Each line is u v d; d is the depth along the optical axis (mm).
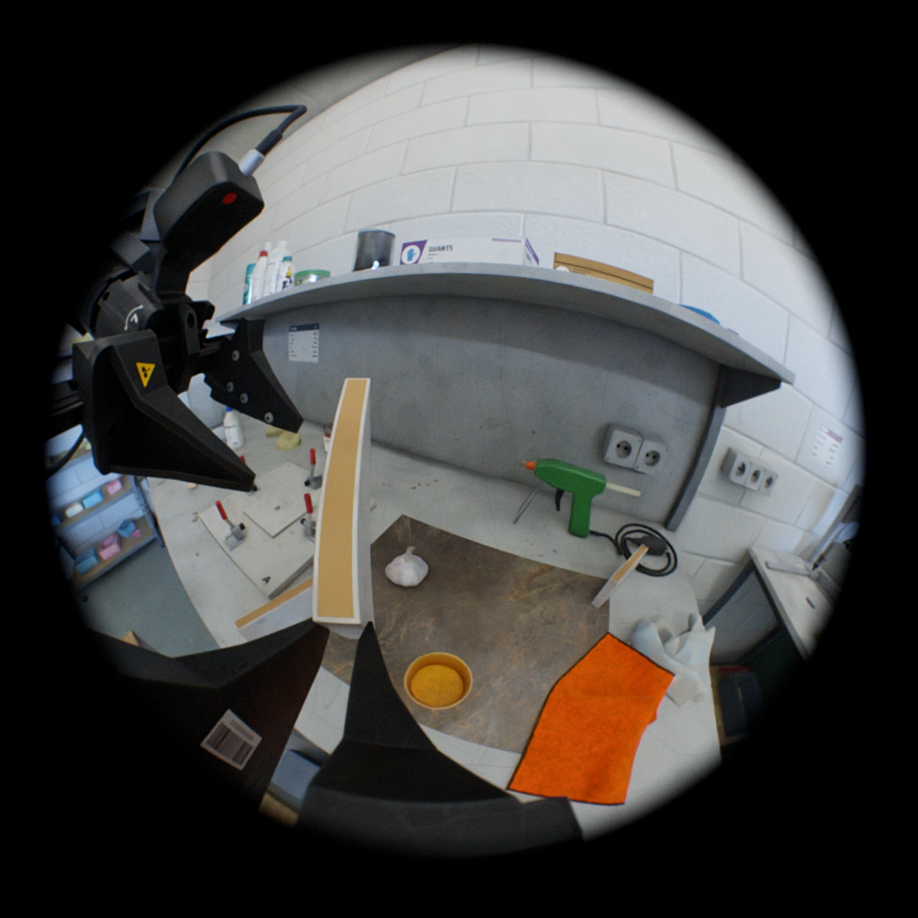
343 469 107
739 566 469
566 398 562
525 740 159
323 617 66
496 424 653
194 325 75
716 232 234
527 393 595
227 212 50
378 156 460
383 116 353
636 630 266
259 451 680
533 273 291
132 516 853
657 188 258
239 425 663
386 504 556
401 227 569
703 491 499
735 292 281
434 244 372
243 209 57
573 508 491
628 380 487
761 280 215
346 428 124
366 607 92
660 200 274
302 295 498
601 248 417
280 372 926
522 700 213
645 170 242
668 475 509
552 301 433
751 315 277
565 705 193
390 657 260
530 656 274
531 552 466
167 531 306
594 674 231
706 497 500
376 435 818
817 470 236
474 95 251
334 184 552
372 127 391
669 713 136
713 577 531
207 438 69
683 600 321
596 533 498
